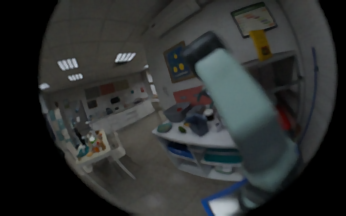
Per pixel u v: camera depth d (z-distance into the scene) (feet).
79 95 6.494
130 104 13.250
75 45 2.209
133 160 3.828
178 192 1.559
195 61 0.587
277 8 1.567
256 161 0.198
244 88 0.382
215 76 0.484
